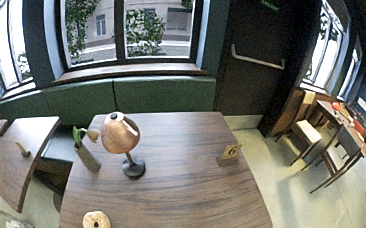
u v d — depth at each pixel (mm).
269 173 1157
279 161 1281
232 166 435
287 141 1562
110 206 280
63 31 572
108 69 790
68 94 686
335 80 1131
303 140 1065
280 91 1273
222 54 805
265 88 1306
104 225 213
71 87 671
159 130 553
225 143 523
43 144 383
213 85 852
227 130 587
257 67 1121
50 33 467
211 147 502
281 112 1310
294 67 1003
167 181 377
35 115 667
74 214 218
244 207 310
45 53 506
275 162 1272
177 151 475
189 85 827
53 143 681
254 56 1040
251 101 1404
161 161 434
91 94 732
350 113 1218
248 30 871
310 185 939
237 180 389
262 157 1337
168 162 434
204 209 311
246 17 791
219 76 915
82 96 722
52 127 471
